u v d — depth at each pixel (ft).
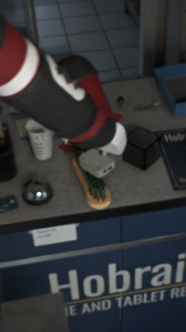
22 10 14.303
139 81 5.771
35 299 3.674
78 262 4.943
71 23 13.560
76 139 2.825
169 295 5.608
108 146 3.761
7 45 2.055
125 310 5.664
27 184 4.371
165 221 4.747
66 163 4.768
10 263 4.761
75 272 5.040
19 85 2.217
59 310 3.597
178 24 9.487
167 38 10.360
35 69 2.235
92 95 3.041
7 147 4.754
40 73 2.254
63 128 2.633
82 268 5.018
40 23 13.643
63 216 4.277
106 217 4.375
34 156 4.865
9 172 4.694
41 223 4.289
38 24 13.603
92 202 4.289
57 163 4.773
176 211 4.678
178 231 4.879
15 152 4.922
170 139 4.949
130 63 11.876
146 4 10.054
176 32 9.684
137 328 5.970
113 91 5.641
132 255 5.012
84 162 4.297
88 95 2.727
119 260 5.031
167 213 4.675
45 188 4.345
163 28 10.519
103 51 12.357
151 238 4.874
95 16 13.810
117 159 4.778
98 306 5.516
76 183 4.558
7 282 4.968
